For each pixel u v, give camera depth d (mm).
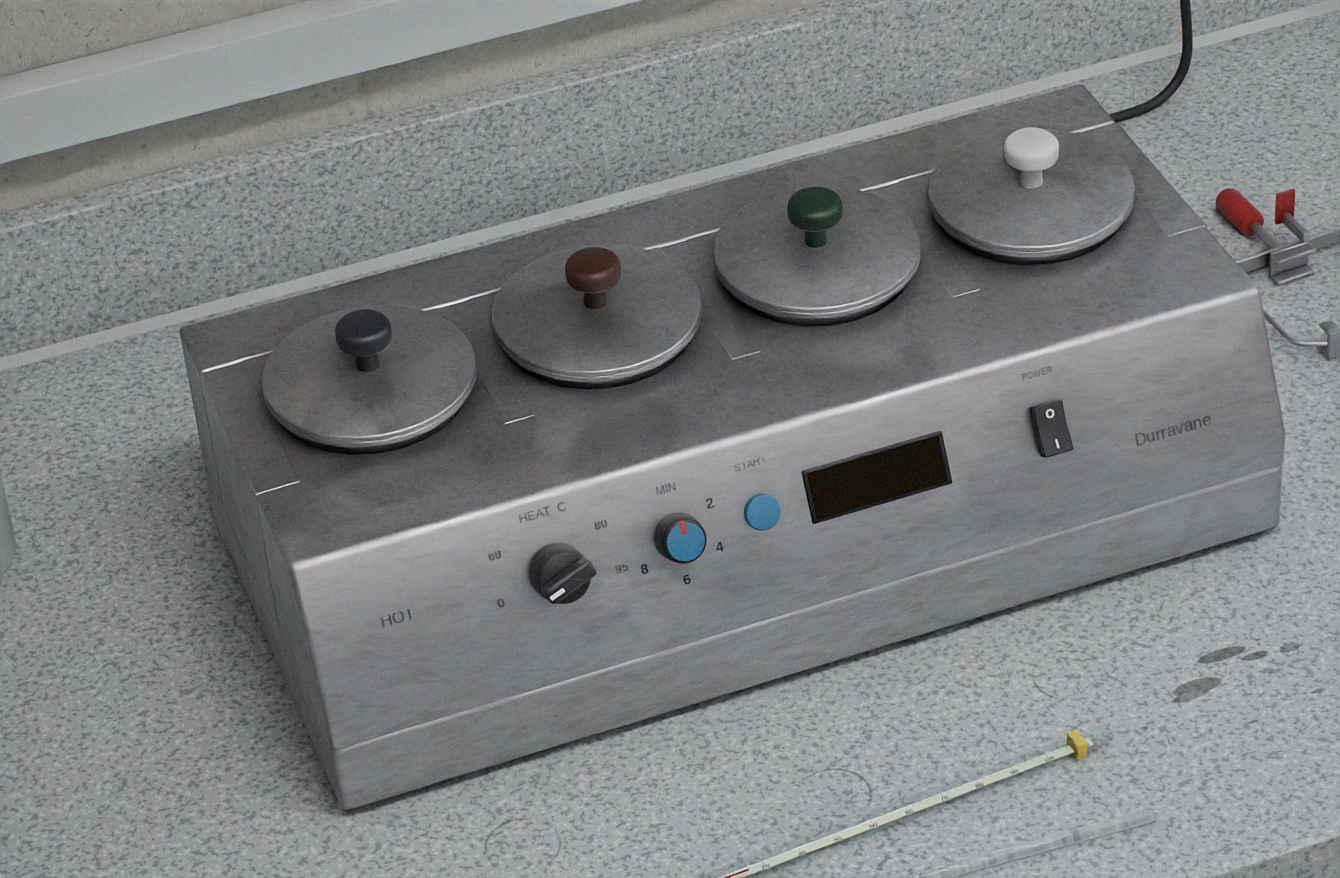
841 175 1940
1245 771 1777
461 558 1747
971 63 2209
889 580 1822
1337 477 1940
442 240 2145
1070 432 1827
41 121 1992
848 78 2182
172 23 2015
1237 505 1880
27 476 2007
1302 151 2169
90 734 1846
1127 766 1784
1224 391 1848
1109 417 1832
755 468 1782
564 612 1766
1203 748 1791
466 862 1761
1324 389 1997
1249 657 1837
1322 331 2036
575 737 1808
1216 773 1777
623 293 1843
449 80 2103
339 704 1742
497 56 2105
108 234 2059
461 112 2097
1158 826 1752
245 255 2101
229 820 1793
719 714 1829
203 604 1917
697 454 1772
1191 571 1890
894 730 1813
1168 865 1732
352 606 1735
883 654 1856
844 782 1787
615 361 1804
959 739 1805
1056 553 1853
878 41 2174
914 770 1791
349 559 1731
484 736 1785
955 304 1848
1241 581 1882
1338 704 1809
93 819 1799
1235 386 1849
